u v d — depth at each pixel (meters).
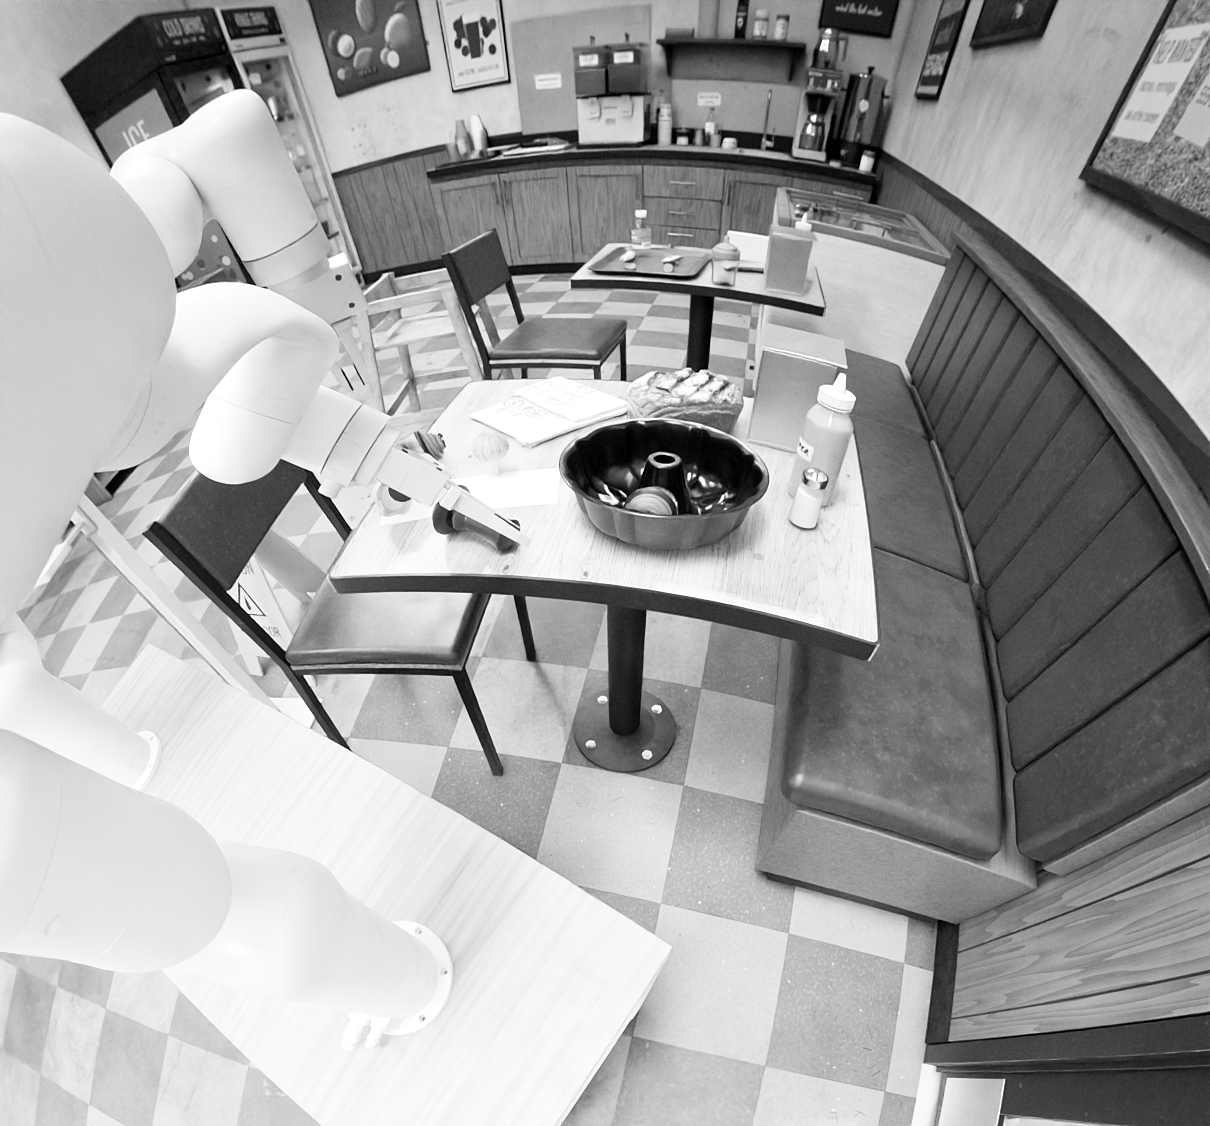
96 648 1.611
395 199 1.529
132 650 1.569
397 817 0.630
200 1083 1.277
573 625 1.376
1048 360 0.403
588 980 0.584
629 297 1.822
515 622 1.394
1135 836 0.531
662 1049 1.196
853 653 0.524
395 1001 0.507
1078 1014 0.648
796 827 0.908
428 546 0.569
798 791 0.801
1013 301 0.403
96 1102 1.301
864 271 0.777
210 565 0.673
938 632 0.806
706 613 0.539
